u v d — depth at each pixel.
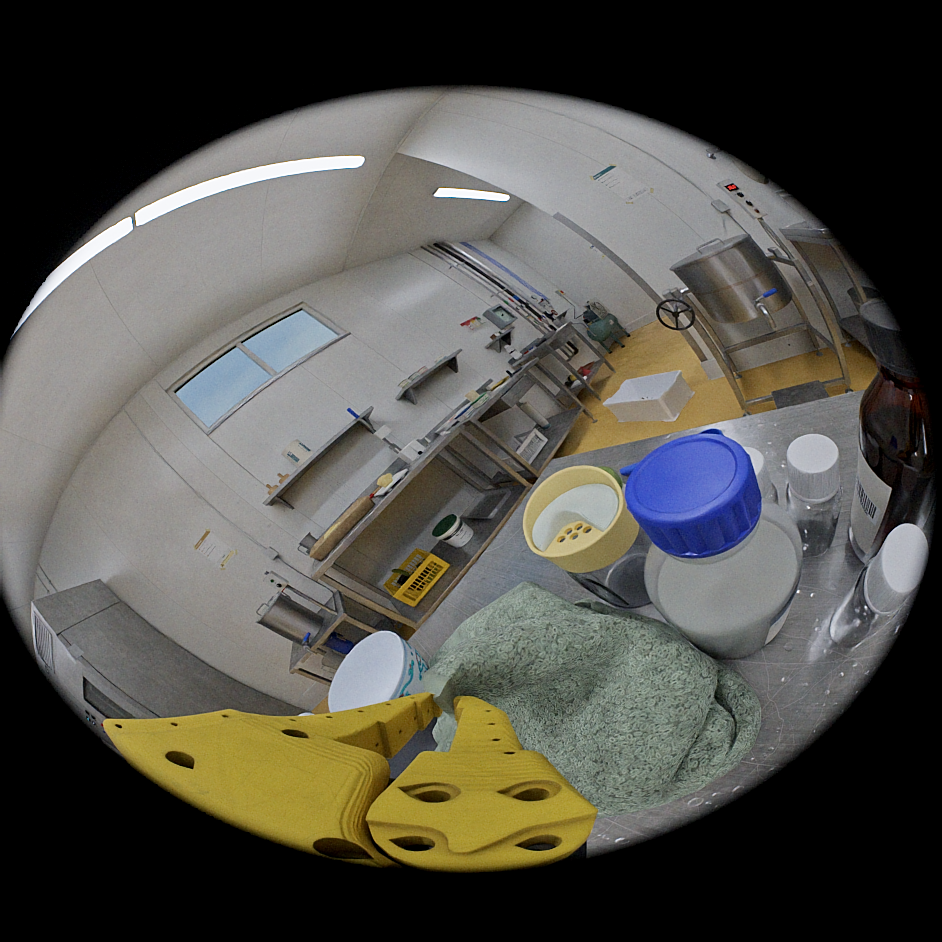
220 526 1.586
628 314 3.574
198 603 1.373
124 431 1.221
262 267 1.353
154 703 0.409
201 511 1.531
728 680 0.054
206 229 0.555
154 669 0.688
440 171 1.095
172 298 0.896
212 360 1.667
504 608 0.176
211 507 1.558
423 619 1.462
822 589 0.051
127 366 0.984
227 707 0.885
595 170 0.484
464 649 0.086
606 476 0.136
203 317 1.353
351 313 2.223
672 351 2.179
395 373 2.344
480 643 0.089
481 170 0.746
